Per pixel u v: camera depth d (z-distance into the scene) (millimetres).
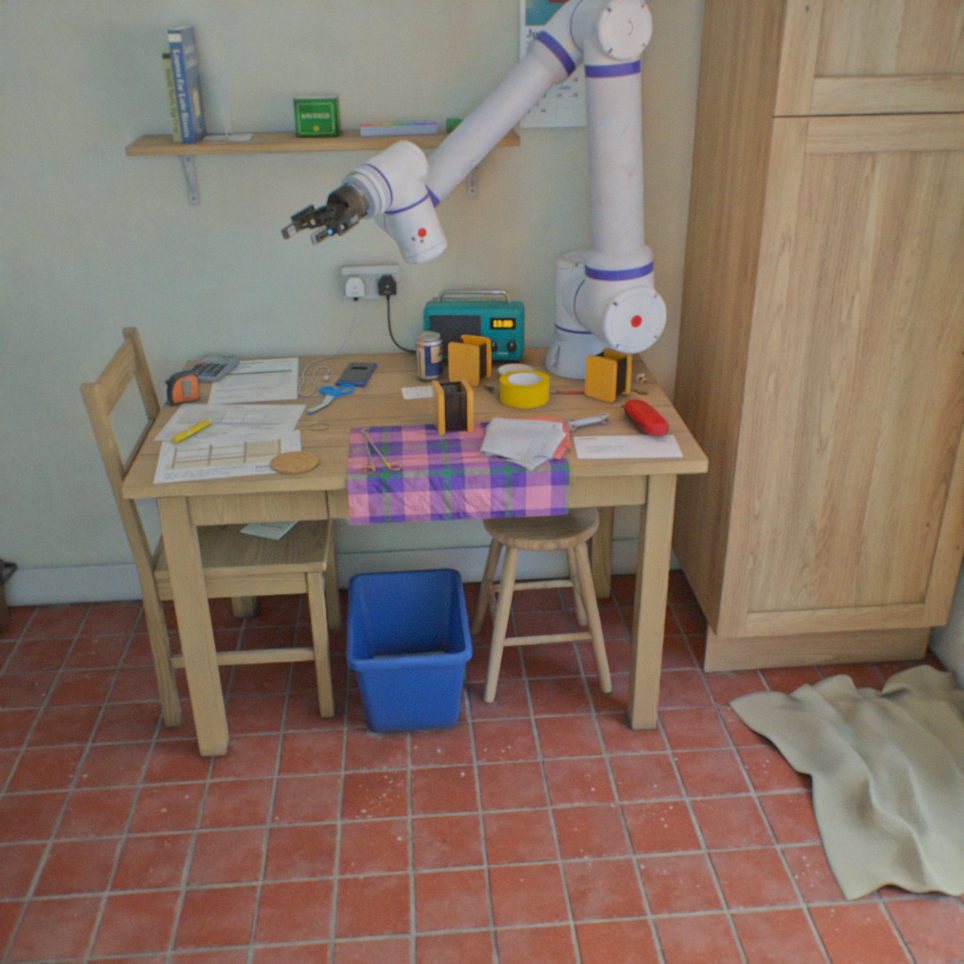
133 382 2771
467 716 2561
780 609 2568
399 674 2408
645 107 2558
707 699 2608
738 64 2219
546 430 2193
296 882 2098
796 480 2406
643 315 2323
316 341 2760
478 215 2644
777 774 2362
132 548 2308
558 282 2520
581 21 2101
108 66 2421
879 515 2467
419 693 2446
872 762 2357
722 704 2591
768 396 2295
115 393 2315
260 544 2440
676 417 2333
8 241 2582
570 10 2158
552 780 2353
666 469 2134
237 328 2727
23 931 1999
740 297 2277
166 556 2190
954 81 2022
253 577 2373
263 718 2563
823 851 2154
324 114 2386
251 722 2550
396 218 2109
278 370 2642
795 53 1975
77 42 2394
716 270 2442
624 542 3098
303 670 2736
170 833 2226
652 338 2356
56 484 2887
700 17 2475
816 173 2089
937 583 2560
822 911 2017
